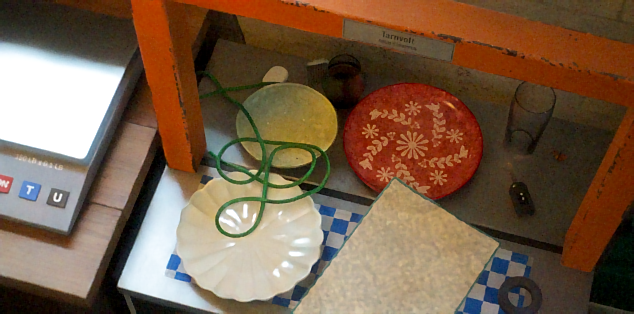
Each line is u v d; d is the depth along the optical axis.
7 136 1.802
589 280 1.863
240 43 2.099
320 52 2.175
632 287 2.500
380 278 1.851
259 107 1.992
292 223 1.894
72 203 1.782
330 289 1.840
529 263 1.876
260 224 1.892
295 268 1.847
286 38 2.163
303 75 2.064
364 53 2.136
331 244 1.886
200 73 2.059
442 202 1.933
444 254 1.877
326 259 1.872
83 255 1.779
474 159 1.963
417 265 1.865
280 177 1.917
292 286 1.814
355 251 1.876
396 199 1.900
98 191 1.839
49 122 1.817
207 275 1.835
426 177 1.949
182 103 1.735
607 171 1.576
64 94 1.846
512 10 1.895
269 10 1.444
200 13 2.033
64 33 1.911
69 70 1.871
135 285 1.841
